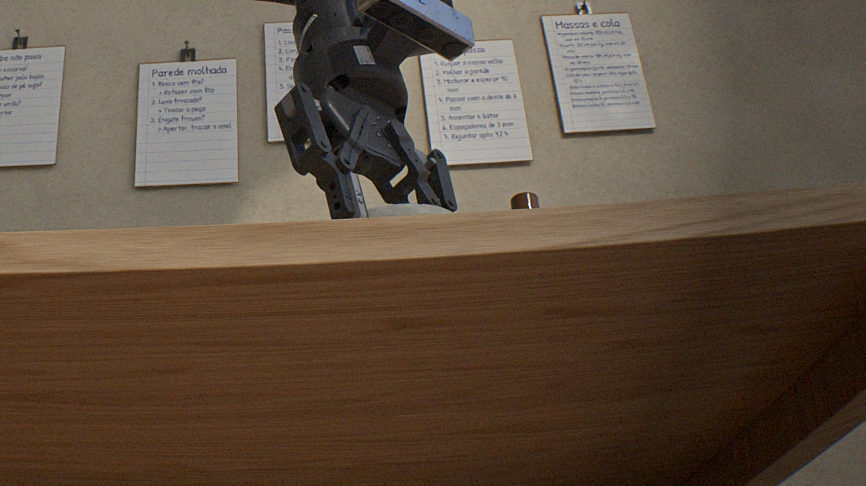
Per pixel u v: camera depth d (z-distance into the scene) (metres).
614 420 0.903
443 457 0.985
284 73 1.606
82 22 1.714
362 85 0.762
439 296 0.669
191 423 0.894
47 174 1.581
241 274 0.646
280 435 0.920
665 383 0.822
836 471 1.171
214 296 0.674
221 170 1.537
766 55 1.508
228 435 0.922
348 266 0.634
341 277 0.647
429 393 0.825
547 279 0.647
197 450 0.963
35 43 1.706
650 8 1.583
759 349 0.766
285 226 0.647
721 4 1.568
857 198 0.593
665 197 1.420
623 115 1.488
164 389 0.823
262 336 0.727
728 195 0.611
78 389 0.829
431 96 1.552
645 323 0.711
